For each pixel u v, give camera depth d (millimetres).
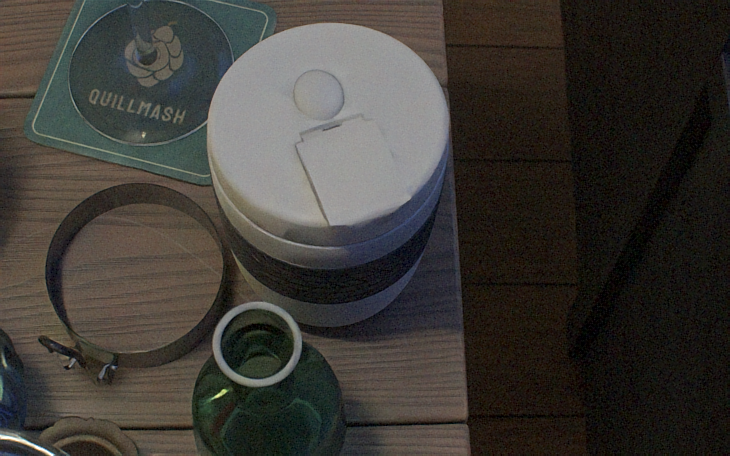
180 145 607
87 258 587
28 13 633
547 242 1409
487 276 1393
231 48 626
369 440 560
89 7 633
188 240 591
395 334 578
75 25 629
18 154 605
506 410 1341
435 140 470
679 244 976
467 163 1440
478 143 1449
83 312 578
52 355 524
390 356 574
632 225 1064
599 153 1286
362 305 537
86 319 577
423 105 477
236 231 494
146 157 604
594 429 1289
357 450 558
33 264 586
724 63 804
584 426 1336
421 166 465
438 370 572
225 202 483
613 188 1219
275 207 459
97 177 602
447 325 580
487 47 1494
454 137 1451
